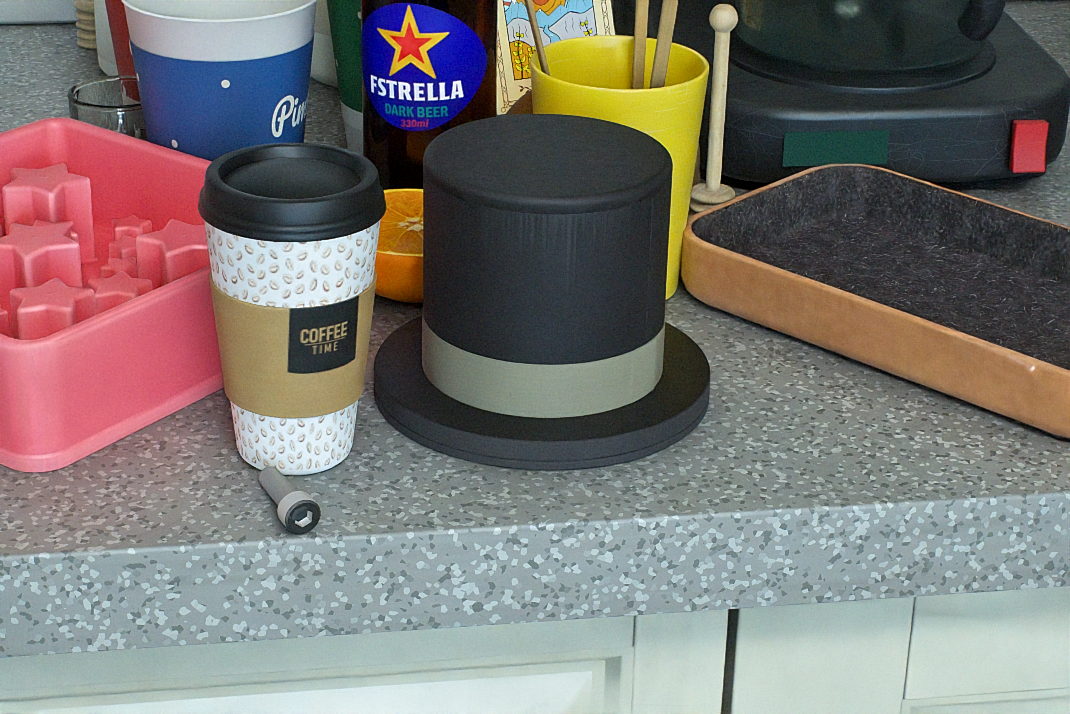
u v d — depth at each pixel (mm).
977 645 850
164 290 797
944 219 964
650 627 821
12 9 1248
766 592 774
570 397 791
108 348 779
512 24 1095
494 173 778
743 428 816
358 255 738
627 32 1187
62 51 1210
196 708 812
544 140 811
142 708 809
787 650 836
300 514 739
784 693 845
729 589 771
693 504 763
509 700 831
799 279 869
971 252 959
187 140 928
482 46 941
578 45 921
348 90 1035
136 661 792
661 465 788
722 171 1036
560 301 774
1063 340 878
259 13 975
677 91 867
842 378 857
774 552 768
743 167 1027
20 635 733
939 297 915
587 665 834
